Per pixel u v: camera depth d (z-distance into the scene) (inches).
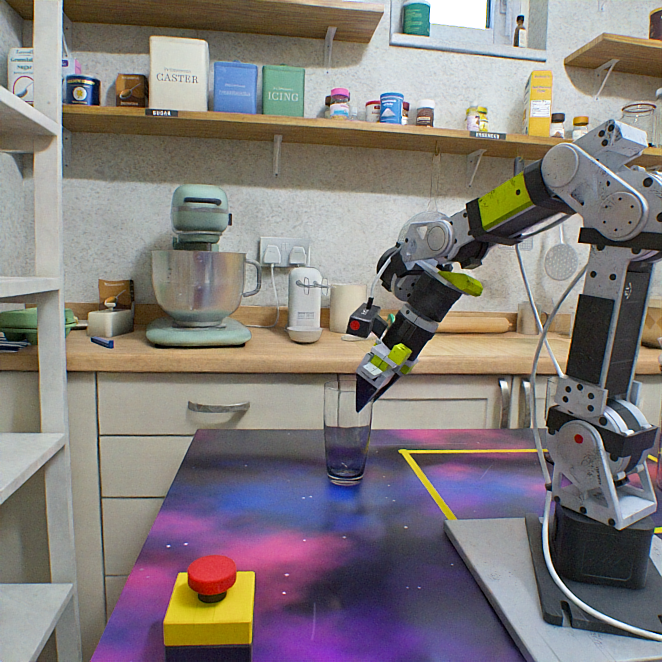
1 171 50.98
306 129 52.86
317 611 19.35
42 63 35.54
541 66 61.77
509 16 62.55
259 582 21.03
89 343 44.73
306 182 59.96
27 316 41.75
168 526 25.23
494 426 46.34
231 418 43.16
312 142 58.52
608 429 19.51
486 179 62.66
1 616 35.99
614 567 19.60
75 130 55.20
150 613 18.79
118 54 55.56
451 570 22.32
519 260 26.32
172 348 43.73
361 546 24.10
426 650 17.43
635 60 59.10
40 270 37.31
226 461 33.93
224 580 16.14
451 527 25.04
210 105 57.51
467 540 23.84
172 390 42.24
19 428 41.02
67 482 39.58
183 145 57.69
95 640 44.09
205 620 15.55
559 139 55.11
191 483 30.32
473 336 58.36
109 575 43.75
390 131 52.72
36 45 35.33
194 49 50.02
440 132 53.38
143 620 18.39
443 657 17.11
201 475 31.53
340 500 28.85
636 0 62.25
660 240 17.61
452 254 25.93
